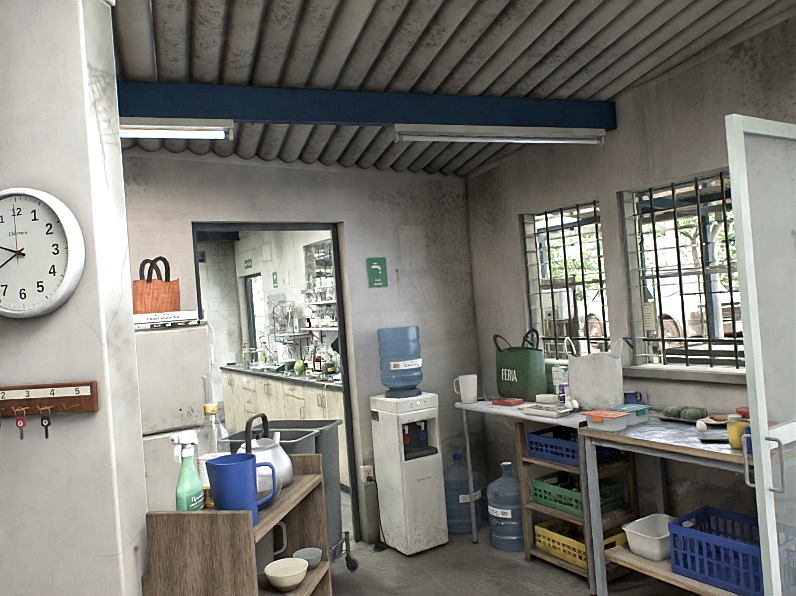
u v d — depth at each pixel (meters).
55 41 1.452
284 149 3.648
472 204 4.507
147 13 2.200
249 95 2.760
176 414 2.825
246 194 3.681
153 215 3.398
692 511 3.180
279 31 2.377
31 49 1.464
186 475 1.550
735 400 2.957
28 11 1.465
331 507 3.495
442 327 4.391
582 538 3.633
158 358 2.795
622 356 3.486
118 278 1.500
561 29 2.617
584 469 3.101
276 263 7.794
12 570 1.482
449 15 2.415
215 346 8.947
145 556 1.519
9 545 1.484
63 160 1.450
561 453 3.529
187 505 1.532
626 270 3.472
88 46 1.458
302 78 2.776
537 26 2.560
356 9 2.289
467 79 2.977
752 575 2.473
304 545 1.959
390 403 3.786
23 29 1.468
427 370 4.305
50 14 1.454
